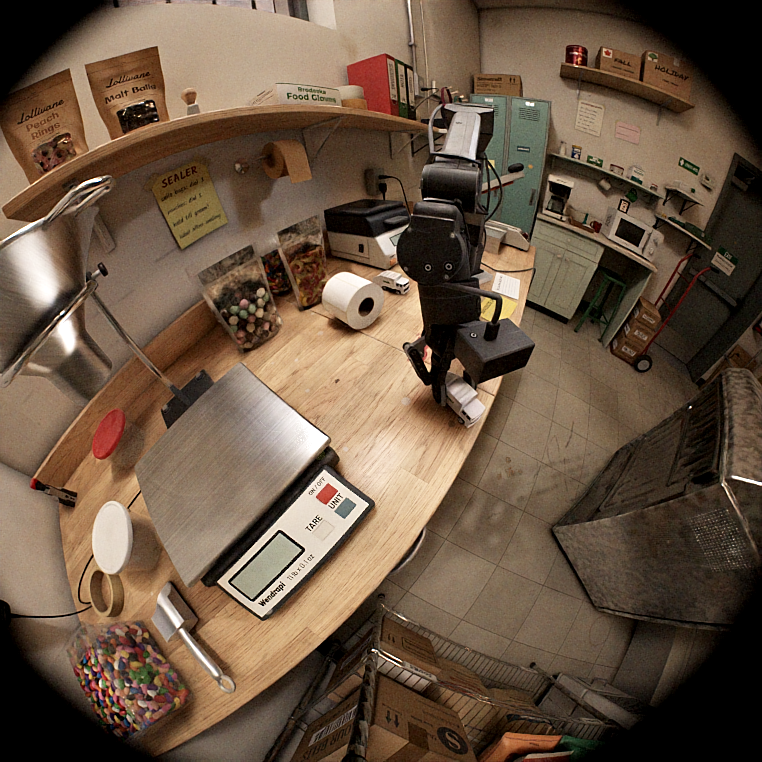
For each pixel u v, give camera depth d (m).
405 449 0.300
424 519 0.235
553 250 1.318
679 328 1.038
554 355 1.452
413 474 0.276
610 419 1.026
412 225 0.169
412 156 0.846
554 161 1.021
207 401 0.287
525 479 0.943
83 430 0.272
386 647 0.330
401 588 0.695
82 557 0.129
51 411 0.207
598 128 0.593
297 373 0.404
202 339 0.509
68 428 0.241
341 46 0.276
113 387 0.333
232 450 0.237
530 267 0.627
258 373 0.413
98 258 0.235
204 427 0.259
